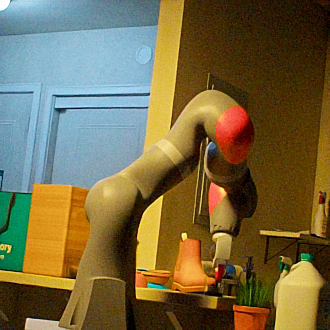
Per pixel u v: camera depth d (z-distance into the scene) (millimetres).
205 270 3499
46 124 5666
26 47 5884
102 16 5283
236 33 3868
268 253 4203
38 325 2492
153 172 2590
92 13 5243
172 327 3165
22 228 3385
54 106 5693
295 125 4418
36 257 3243
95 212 2503
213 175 2797
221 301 2785
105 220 2483
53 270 3186
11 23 5671
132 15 5193
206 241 3701
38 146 5694
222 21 3759
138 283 3005
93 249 2501
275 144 4232
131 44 5425
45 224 3243
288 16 4311
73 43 5673
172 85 3461
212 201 2948
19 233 3388
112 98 5458
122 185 2524
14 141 5813
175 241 3494
